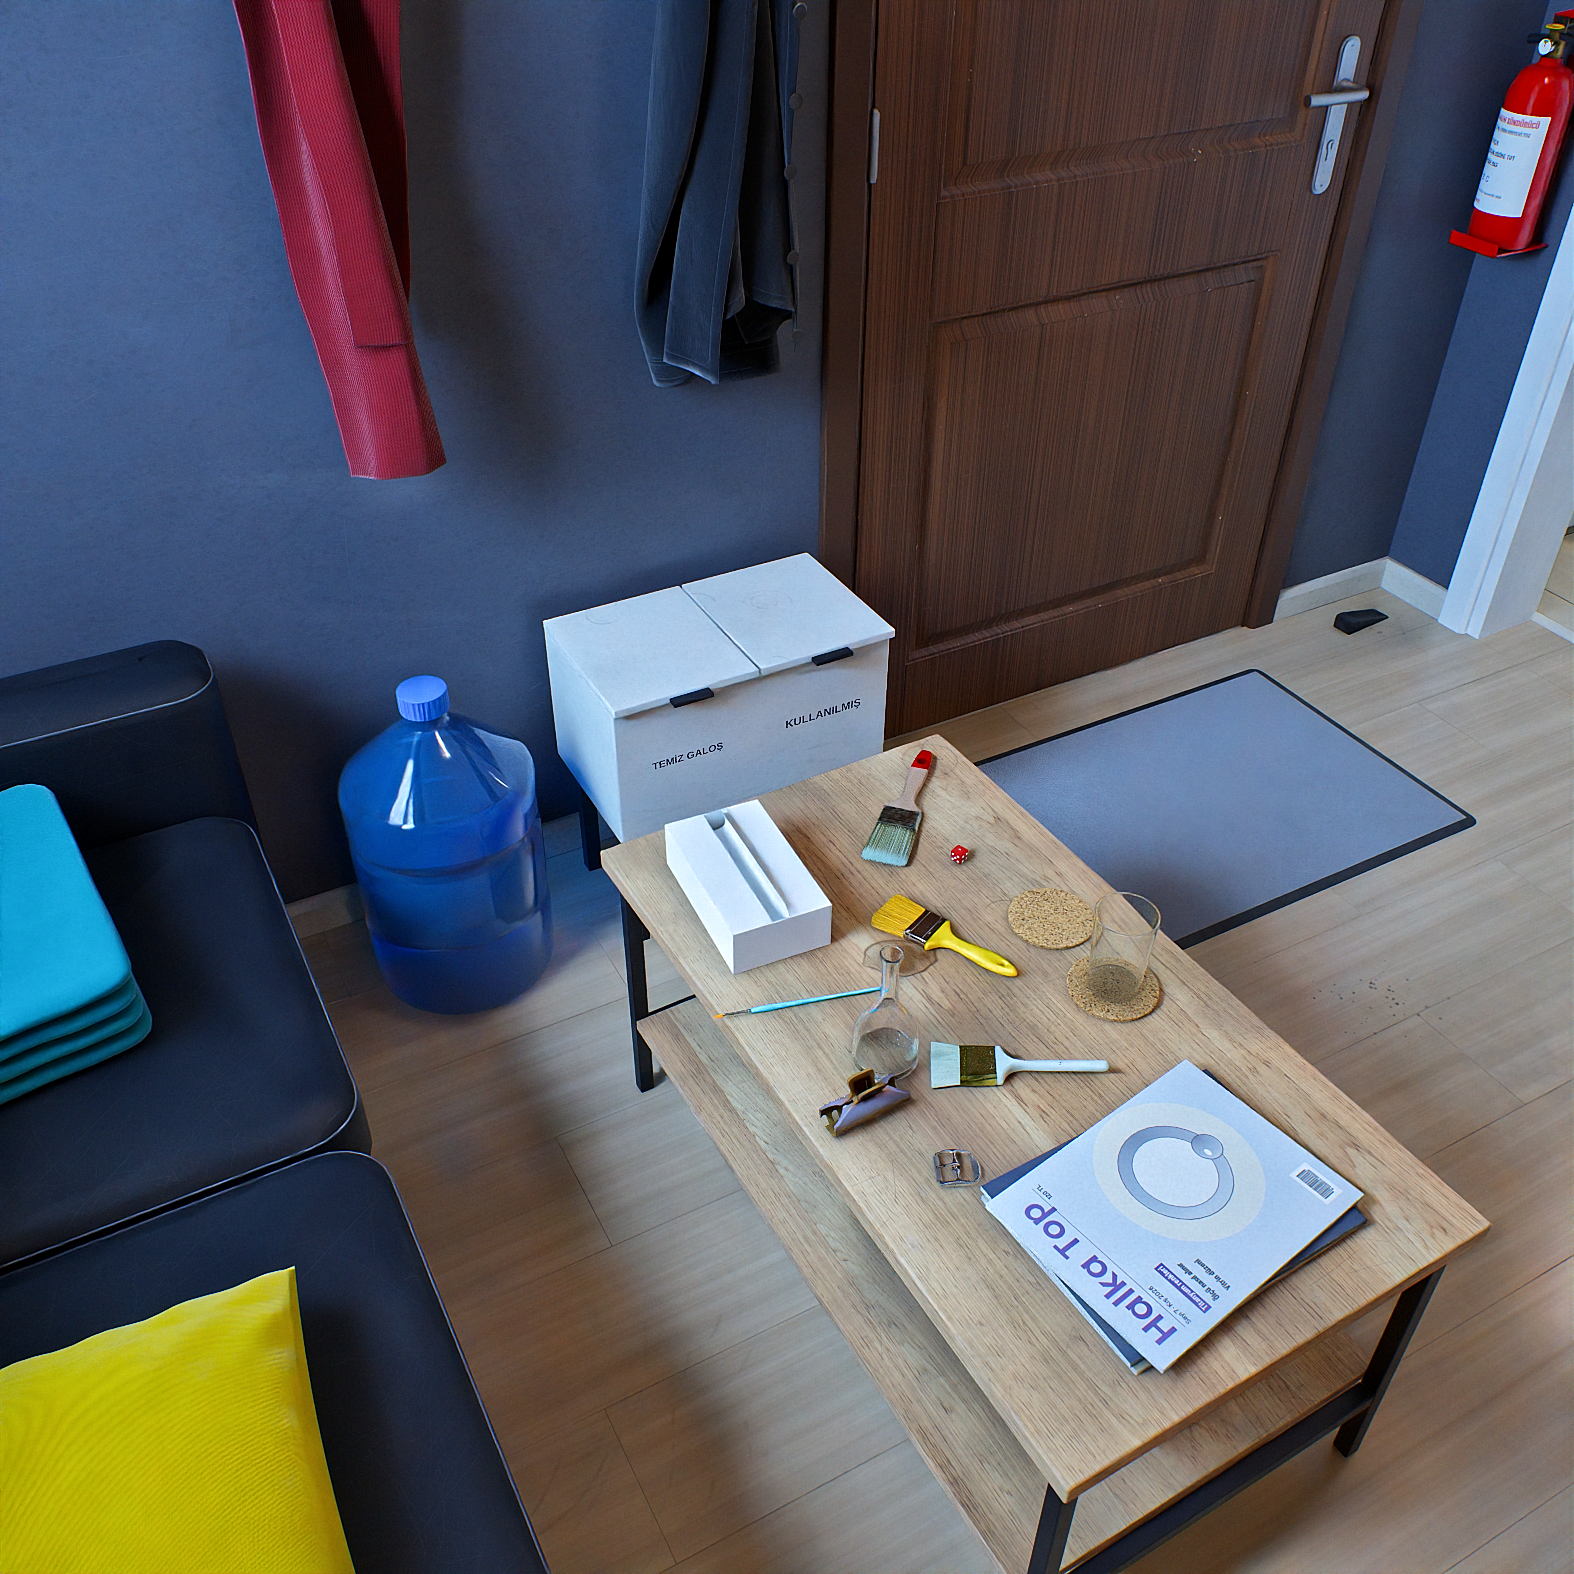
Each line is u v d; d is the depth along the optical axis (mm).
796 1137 1768
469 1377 1242
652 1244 1815
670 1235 1826
